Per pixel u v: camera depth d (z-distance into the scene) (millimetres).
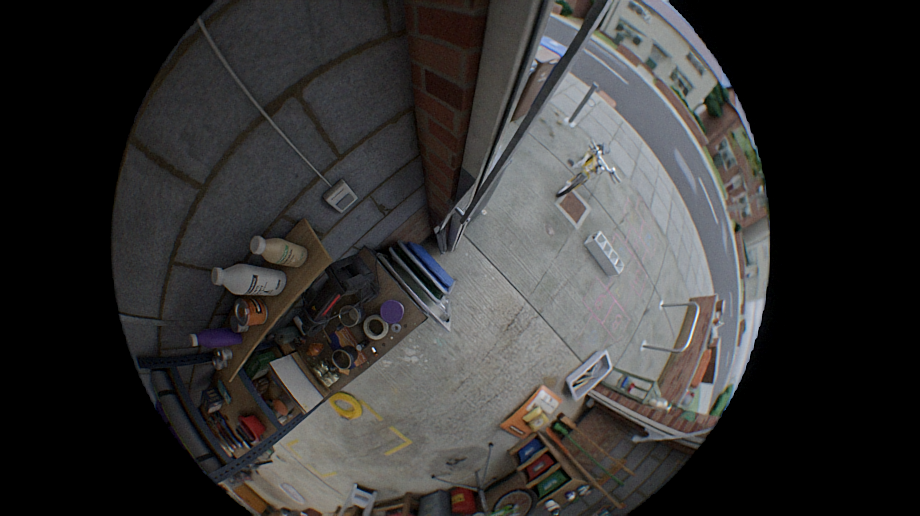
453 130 439
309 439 1292
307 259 449
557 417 1417
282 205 387
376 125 437
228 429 292
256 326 401
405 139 565
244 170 242
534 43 182
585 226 1914
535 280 1783
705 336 855
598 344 1616
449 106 378
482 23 180
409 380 1567
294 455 1158
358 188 585
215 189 203
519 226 1900
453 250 1816
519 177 2025
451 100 357
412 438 1401
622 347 1585
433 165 685
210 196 199
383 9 180
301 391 612
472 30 187
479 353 1633
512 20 151
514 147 393
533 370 1583
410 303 871
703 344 817
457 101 348
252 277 311
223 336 311
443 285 1080
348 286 472
